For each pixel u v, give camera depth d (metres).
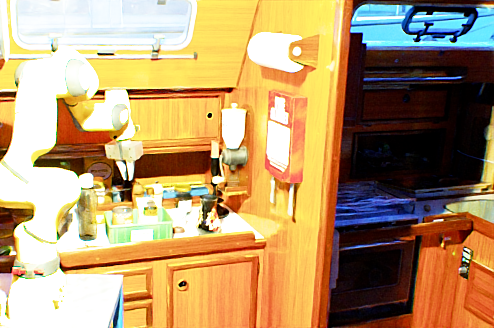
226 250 2.210
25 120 1.556
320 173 1.810
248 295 2.281
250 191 2.340
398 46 2.492
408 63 2.583
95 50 2.103
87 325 1.575
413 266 2.496
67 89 1.648
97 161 2.594
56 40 1.973
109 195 2.656
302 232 1.952
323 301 1.870
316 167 1.831
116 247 2.041
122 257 2.058
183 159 2.821
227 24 2.176
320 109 1.782
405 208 2.640
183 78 2.303
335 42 1.657
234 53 2.282
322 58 1.749
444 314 2.596
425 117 3.060
